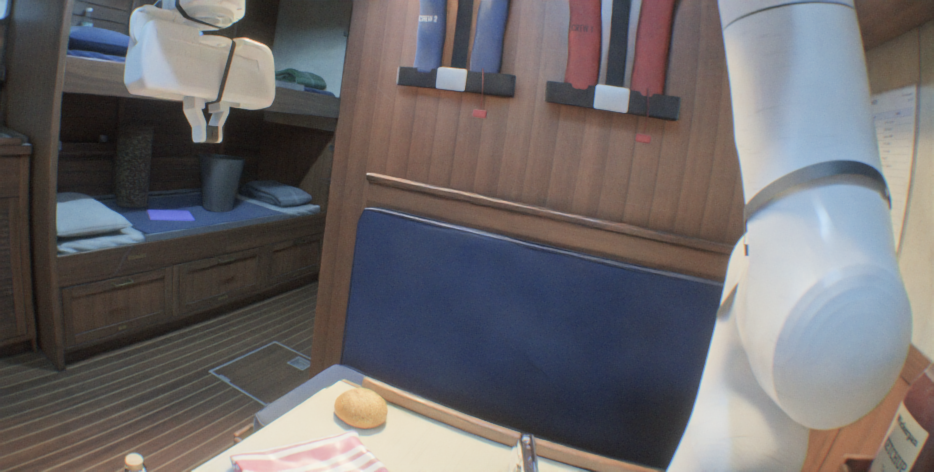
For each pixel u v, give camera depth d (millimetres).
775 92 216
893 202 320
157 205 2442
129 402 1497
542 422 971
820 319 150
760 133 229
